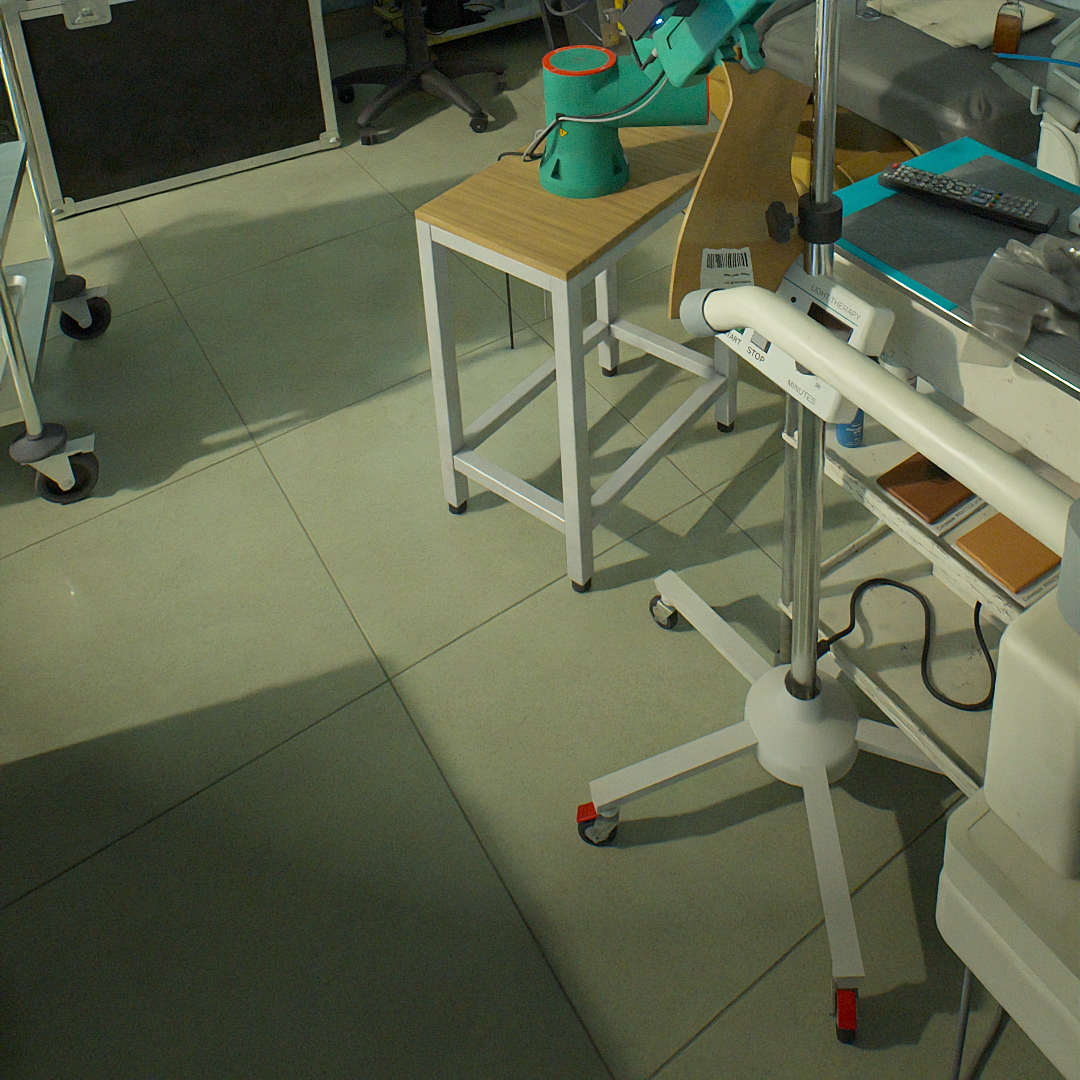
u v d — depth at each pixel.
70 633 1.775
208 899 1.412
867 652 1.500
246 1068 1.252
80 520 1.988
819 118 1.169
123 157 2.974
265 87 3.108
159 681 1.691
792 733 1.458
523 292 2.573
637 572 1.840
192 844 1.473
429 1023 1.284
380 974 1.330
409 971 1.332
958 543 1.285
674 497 1.986
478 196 1.788
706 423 2.156
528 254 1.627
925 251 1.269
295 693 1.664
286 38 3.095
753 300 0.824
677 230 2.799
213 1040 1.277
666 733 1.587
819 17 1.131
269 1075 1.245
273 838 1.476
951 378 1.222
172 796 1.531
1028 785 0.634
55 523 1.984
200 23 2.966
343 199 2.997
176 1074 1.249
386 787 1.531
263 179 3.115
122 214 2.964
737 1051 1.251
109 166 2.963
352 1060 1.255
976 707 1.418
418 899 1.402
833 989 1.253
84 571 1.885
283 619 1.782
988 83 1.971
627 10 1.179
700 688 1.648
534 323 2.465
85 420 2.227
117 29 2.867
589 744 1.576
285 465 2.091
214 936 1.373
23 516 2.002
